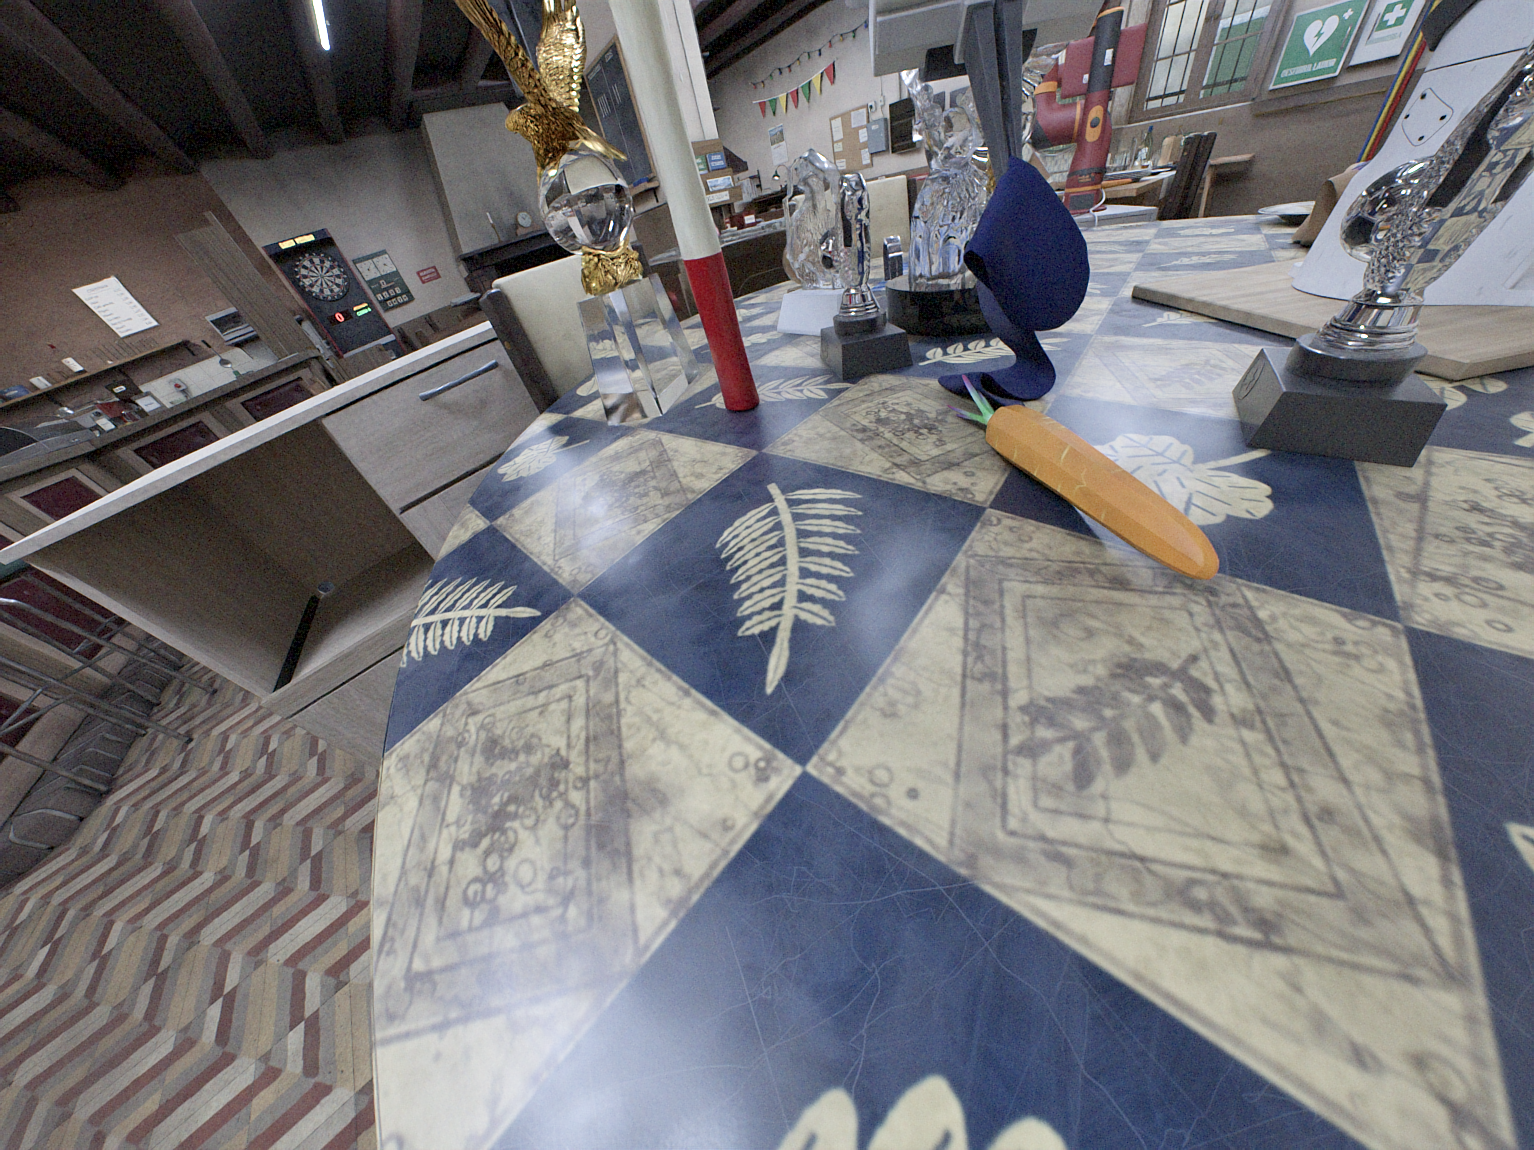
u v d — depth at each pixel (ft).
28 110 6.528
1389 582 0.409
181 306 10.718
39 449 6.210
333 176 11.816
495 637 0.706
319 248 12.112
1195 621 0.443
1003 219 0.668
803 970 0.309
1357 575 0.426
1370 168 0.846
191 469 1.481
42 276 8.821
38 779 3.978
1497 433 0.526
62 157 7.354
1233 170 8.672
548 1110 0.267
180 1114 1.878
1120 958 0.266
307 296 12.393
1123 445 0.718
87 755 4.122
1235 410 0.724
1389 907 0.240
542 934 0.362
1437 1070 0.187
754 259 3.694
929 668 0.493
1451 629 0.355
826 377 1.247
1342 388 0.547
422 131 12.592
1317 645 0.384
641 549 0.796
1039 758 0.387
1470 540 0.416
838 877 0.356
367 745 2.456
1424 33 0.708
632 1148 0.246
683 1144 0.244
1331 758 0.313
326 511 2.745
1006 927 0.299
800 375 1.305
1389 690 0.335
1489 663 0.324
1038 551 0.582
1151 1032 0.234
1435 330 0.713
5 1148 1.847
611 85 5.120
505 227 14.400
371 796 3.335
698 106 5.490
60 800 3.677
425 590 0.880
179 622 1.752
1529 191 0.647
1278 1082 0.203
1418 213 0.428
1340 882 0.257
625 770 0.479
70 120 7.270
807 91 14.539
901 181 2.895
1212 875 0.284
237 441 1.539
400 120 11.689
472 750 0.540
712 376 1.494
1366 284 0.511
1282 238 1.652
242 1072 1.993
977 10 0.634
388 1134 0.267
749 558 0.709
